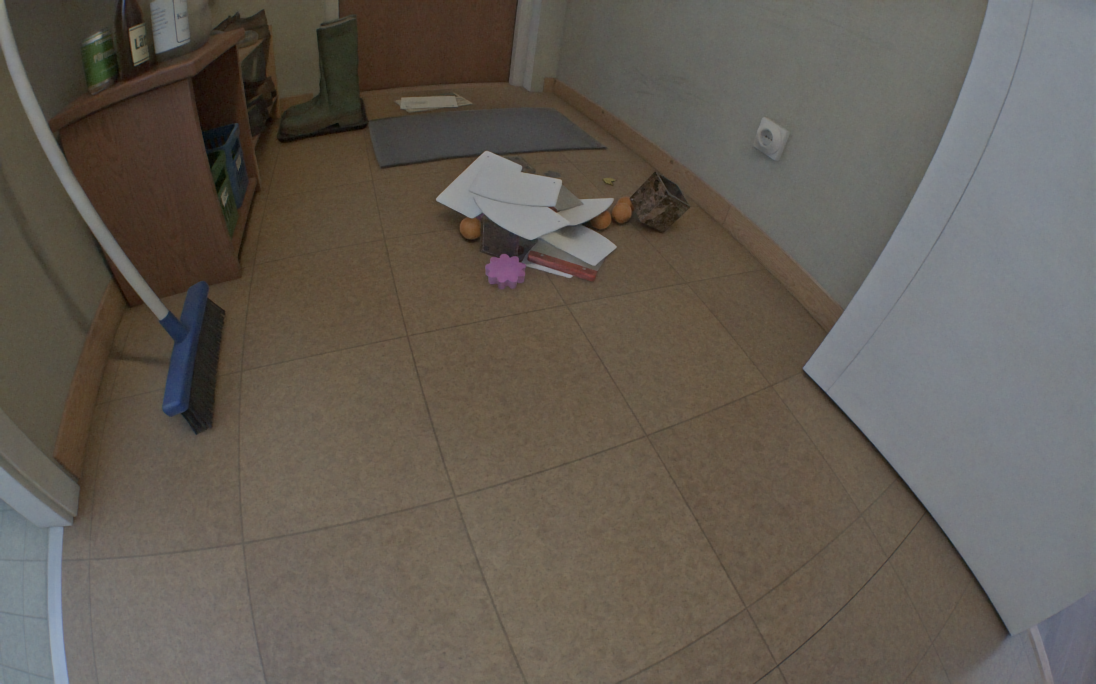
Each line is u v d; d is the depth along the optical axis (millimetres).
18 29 179
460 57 1729
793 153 866
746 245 1075
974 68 302
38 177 356
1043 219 287
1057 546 278
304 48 1314
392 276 831
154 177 548
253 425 568
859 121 674
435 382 672
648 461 618
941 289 481
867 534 542
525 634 435
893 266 550
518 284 856
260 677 336
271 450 547
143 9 393
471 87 1807
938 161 421
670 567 507
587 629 445
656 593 482
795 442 665
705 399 711
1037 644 287
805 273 913
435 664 396
